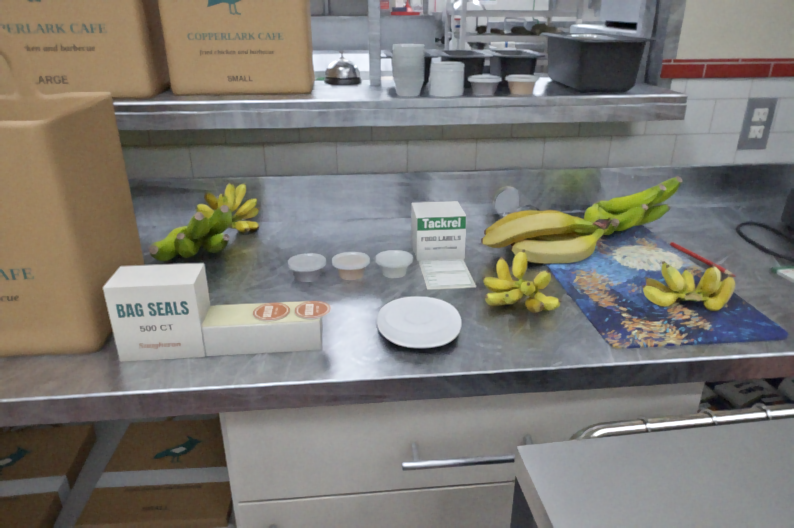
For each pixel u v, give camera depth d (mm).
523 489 558
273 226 1246
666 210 1157
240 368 765
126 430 1220
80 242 753
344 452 804
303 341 796
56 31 1029
